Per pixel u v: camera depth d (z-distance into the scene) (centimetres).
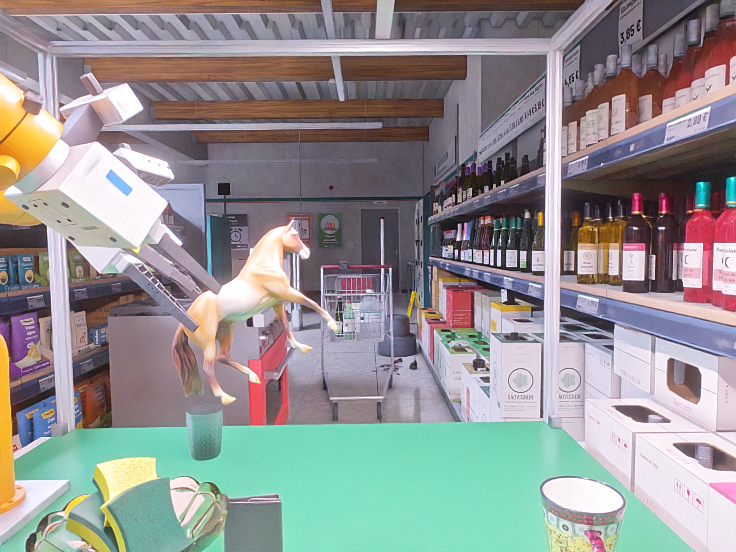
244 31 625.2
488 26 621.6
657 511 101.7
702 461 104.8
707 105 106.1
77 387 291.9
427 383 448.1
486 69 624.9
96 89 45.6
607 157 149.2
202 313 59.8
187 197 472.3
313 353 578.3
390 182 1256.6
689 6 202.7
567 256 245.1
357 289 429.7
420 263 854.0
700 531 88.5
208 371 59.5
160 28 615.2
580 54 307.6
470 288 478.2
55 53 127.4
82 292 292.9
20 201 46.2
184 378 61.7
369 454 117.3
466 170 396.6
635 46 243.4
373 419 357.4
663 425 114.5
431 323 479.8
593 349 202.5
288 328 63.2
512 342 212.1
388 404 390.5
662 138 121.4
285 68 707.4
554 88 129.7
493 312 302.6
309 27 639.7
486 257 330.7
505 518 89.4
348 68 708.2
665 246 154.6
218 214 1255.8
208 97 899.9
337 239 1263.0
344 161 1120.4
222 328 61.7
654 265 157.0
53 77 128.5
